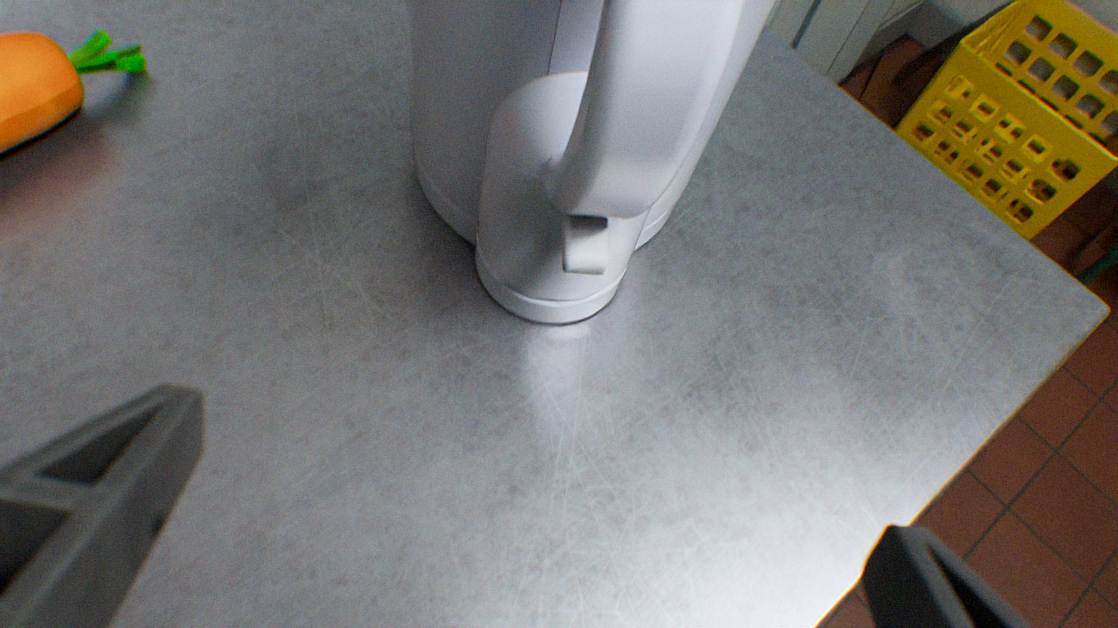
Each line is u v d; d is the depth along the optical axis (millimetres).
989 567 1248
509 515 299
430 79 290
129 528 82
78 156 349
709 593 295
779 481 319
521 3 233
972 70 1446
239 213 345
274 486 293
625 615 287
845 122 417
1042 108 1390
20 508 76
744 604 294
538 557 293
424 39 278
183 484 96
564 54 243
